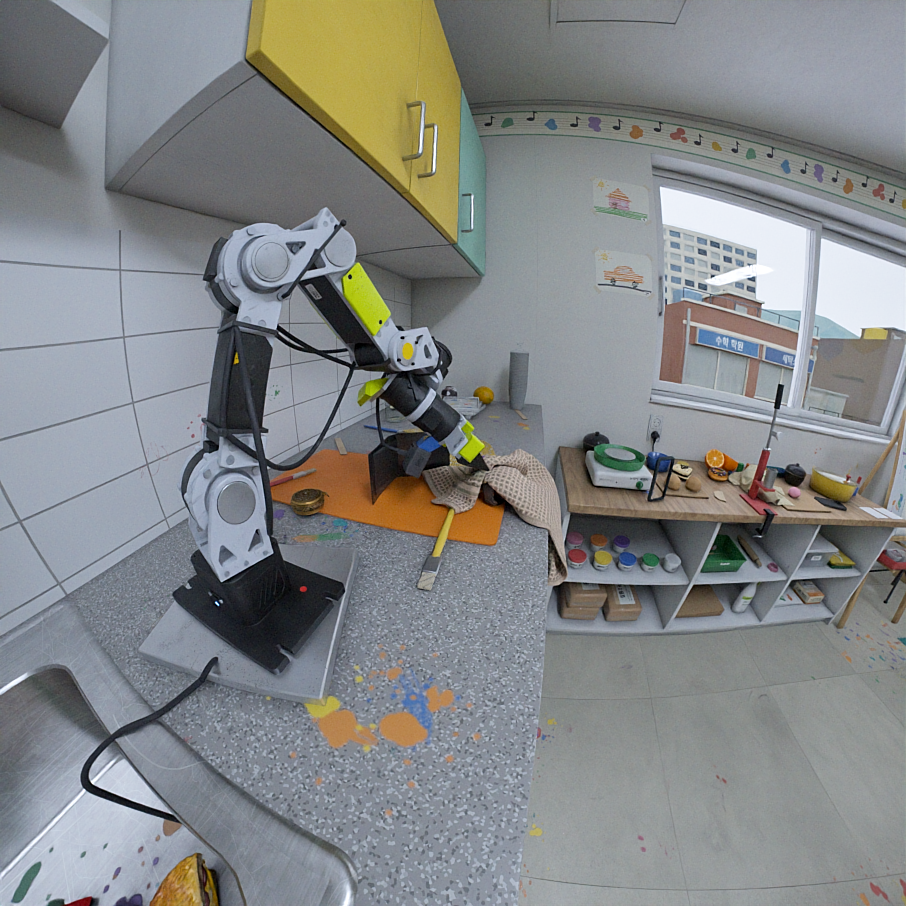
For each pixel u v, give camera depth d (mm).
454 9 406
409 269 1052
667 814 389
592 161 896
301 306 654
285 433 676
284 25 101
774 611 902
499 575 359
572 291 1146
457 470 590
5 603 120
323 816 100
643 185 876
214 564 194
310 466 643
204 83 110
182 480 198
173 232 290
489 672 230
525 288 1191
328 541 408
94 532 236
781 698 576
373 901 61
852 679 507
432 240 705
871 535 654
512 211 1078
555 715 790
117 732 97
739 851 255
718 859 257
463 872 77
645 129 758
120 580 240
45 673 109
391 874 75
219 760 114
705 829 325
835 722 416
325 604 267
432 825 103
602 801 470
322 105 177
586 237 1045
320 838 87
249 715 156
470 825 104
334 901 58
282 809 97
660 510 821
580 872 312
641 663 938
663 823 371
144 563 282
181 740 115
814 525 706
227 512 202
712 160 720
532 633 272
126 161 151
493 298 1237
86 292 193
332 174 320
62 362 184
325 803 108
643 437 1265
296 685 182
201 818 76
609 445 1122
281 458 669
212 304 408
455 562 383
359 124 240
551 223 1060
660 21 338
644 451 1283
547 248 1106
